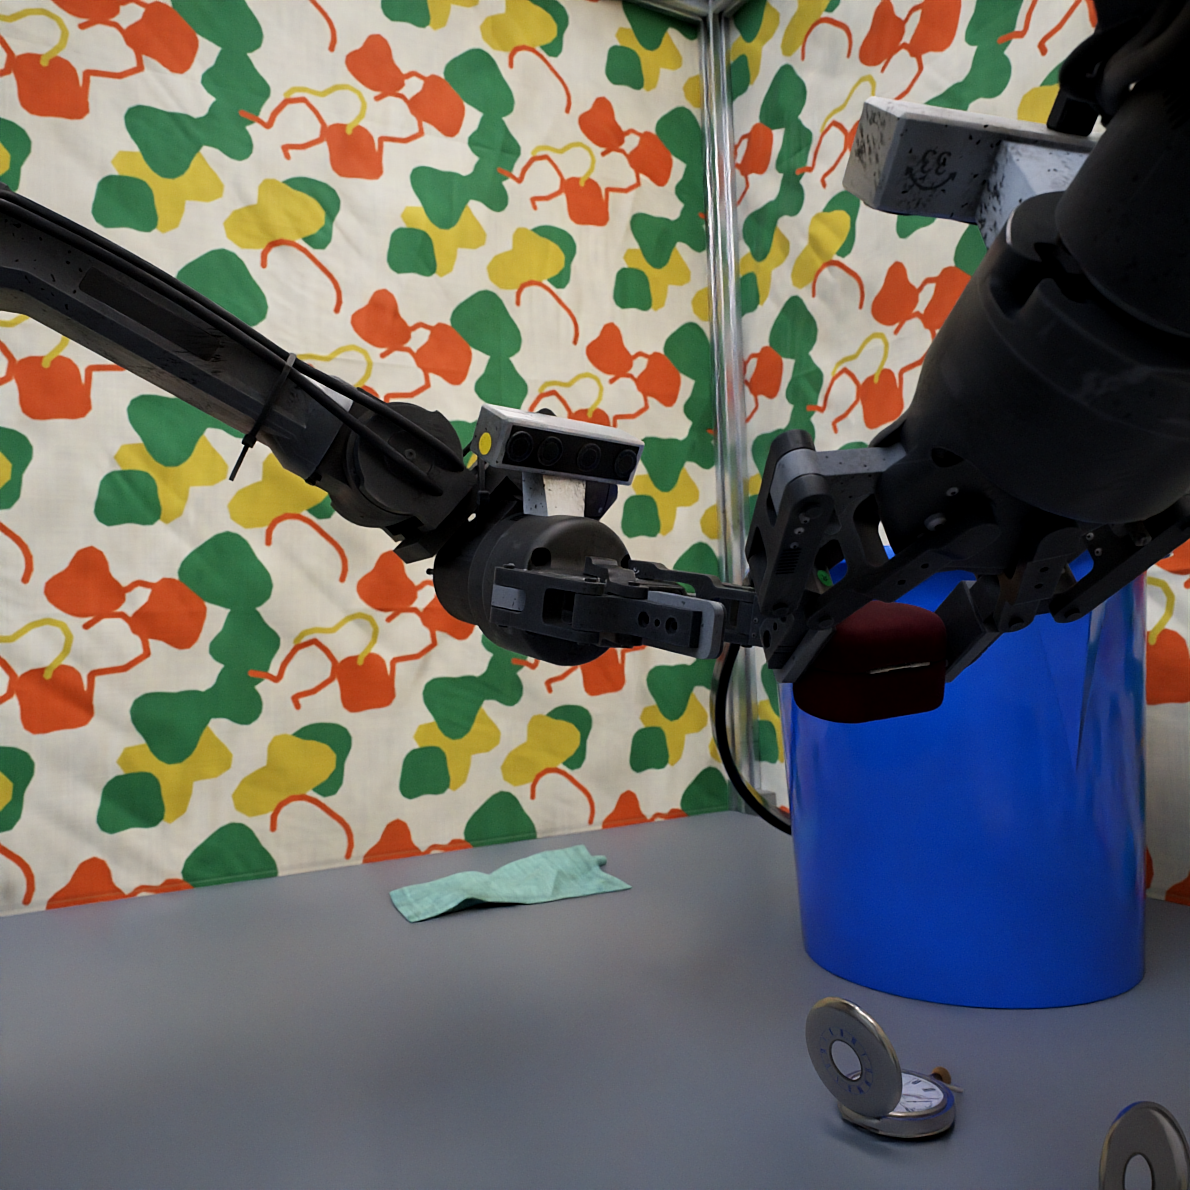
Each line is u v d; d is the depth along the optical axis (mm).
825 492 258
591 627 383
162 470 907
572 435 481
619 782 1126
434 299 1050
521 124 1114
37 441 859
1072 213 214
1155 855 763
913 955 572
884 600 295
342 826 968
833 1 1072
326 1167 411
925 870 567
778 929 716
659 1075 486
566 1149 419
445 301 1056
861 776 589
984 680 554
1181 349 218
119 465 889
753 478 1199
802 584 291
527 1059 510
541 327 1111
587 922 750
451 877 856
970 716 556
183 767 901
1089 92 227
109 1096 484
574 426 490
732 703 1198
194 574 915
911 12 975
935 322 950
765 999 582
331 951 700
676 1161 407
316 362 983
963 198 270
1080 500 234
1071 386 215
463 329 1064
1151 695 765
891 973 581
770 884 844
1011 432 231
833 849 610
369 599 995
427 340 1043
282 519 958
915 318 972
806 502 259
